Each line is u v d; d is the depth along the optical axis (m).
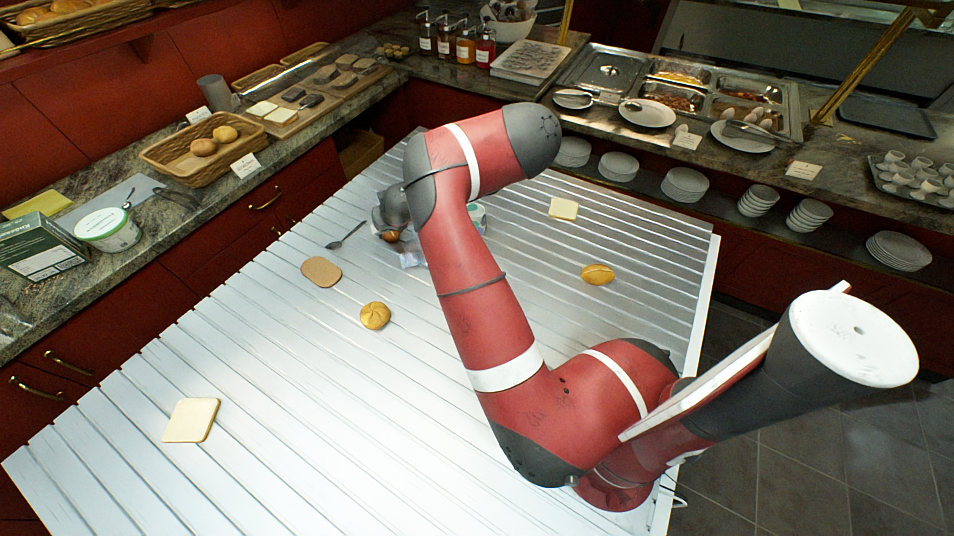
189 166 1.240
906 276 1.350
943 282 1.331
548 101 1.632
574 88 1.696
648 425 0.334
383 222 0.887
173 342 0.921
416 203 0.413
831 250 1.434
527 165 0.448
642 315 0.968
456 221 0.400
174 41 1.343
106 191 1.161
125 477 0.729
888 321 0.261
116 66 1.227
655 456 0.506
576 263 1.090
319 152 1.468
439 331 0.939
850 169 1.306
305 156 1.412
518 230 1.173
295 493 0.711
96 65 1.182
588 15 3.133
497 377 0.416
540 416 0.420
